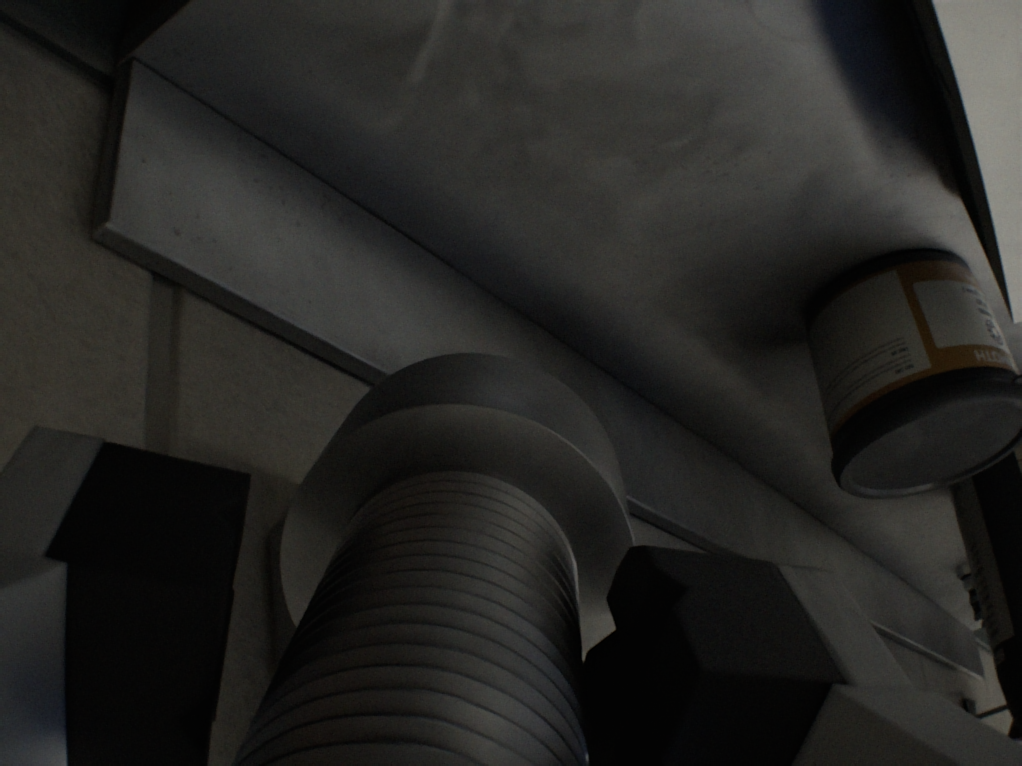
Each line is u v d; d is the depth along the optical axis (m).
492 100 0.352
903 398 0.435
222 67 0.318
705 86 0.358
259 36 0.309
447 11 0.313
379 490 0.085
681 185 0.407
